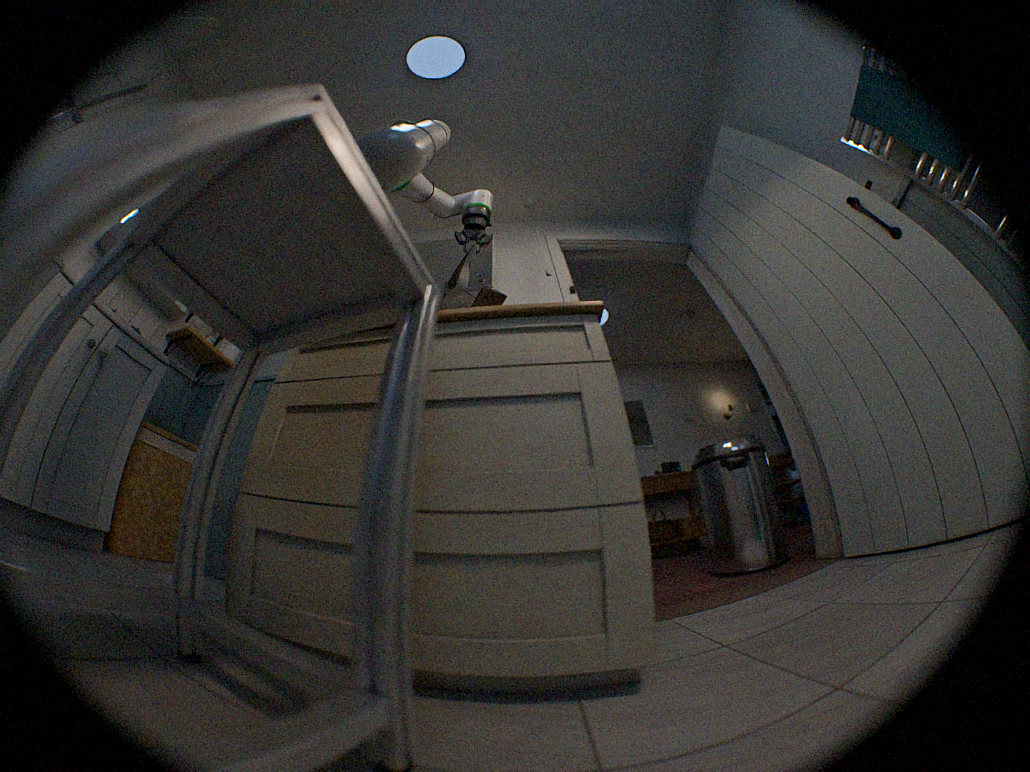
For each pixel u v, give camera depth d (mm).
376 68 788
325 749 64
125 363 579
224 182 227
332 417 566
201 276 356
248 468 505
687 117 987
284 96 124
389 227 323
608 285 2317
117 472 502
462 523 428
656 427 2901
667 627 519
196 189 198
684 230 1651
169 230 259
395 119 1106
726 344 2969
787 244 767
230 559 393
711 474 1163
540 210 1723
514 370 578
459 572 391
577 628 324
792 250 752
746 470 1050
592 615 333
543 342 620
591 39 644
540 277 1407
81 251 434
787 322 881
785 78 343
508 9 504
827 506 673
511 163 1416
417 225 1809
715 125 932
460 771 103
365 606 205
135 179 53
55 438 295
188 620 212
